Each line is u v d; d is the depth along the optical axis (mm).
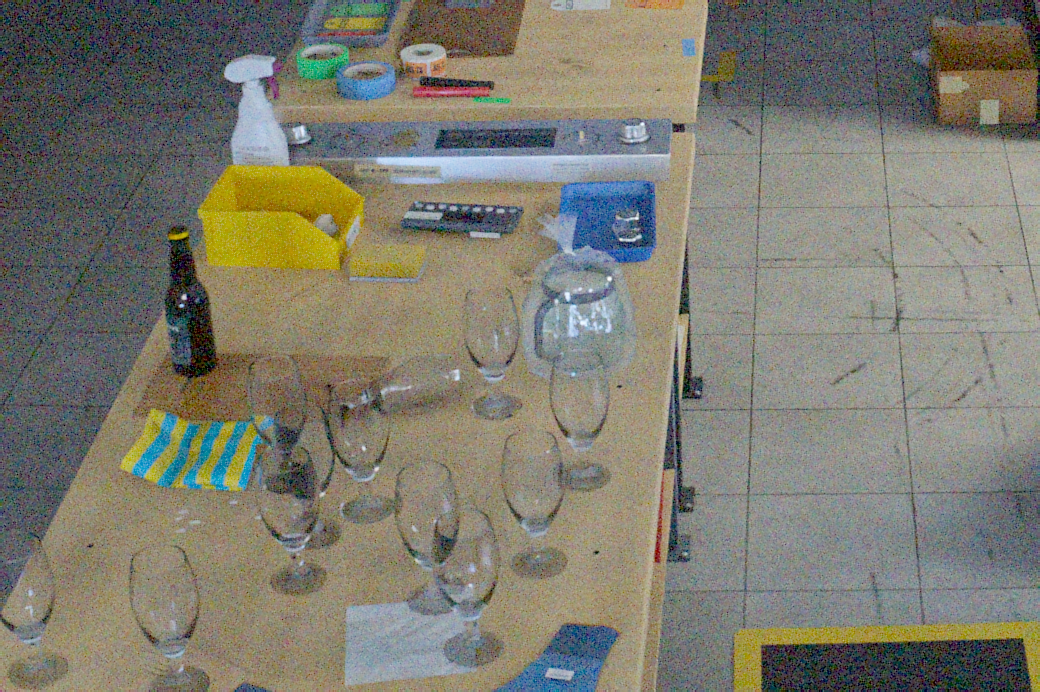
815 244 5480
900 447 4606
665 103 4039
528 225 3660
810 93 6369
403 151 3812
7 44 6699
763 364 4927
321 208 3655
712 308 5169
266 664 2556
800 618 4049
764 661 3924
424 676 2541
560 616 2660
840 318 5127
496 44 4297
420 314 3371
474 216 3620
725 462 4549
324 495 2899
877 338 5039
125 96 6324
